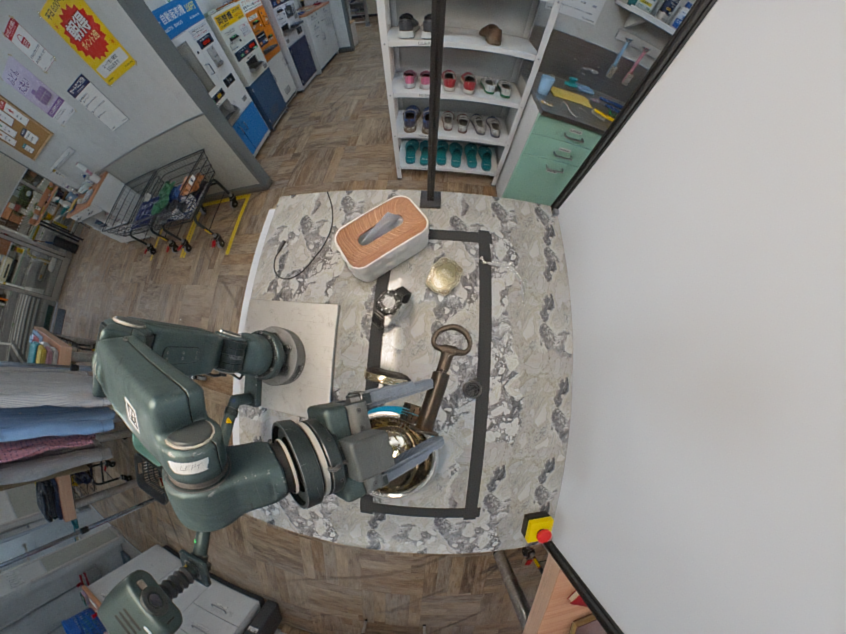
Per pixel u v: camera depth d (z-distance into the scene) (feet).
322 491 0.387
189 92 2.080
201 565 0.471
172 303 4.673
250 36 3.216
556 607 1.239
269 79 4.795
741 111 0.291
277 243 2.085
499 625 2.721
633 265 1.172
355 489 0.479
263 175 5.070
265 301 1.890
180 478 0.208
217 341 0.953
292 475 0.386
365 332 1.898
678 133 0.642
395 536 1.477
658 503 0.643
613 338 1.352
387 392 0.714
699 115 0.487
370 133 5.916
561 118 2.603
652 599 0.362
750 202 0.379
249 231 5.146
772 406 0.283
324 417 0.508
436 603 3.024
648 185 0.954
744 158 0.354
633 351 1.141
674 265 0.841
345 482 0.467
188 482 0.215
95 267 5.033
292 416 1.721
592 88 2.952
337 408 0.536
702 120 0.483
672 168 0.749
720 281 0.568
